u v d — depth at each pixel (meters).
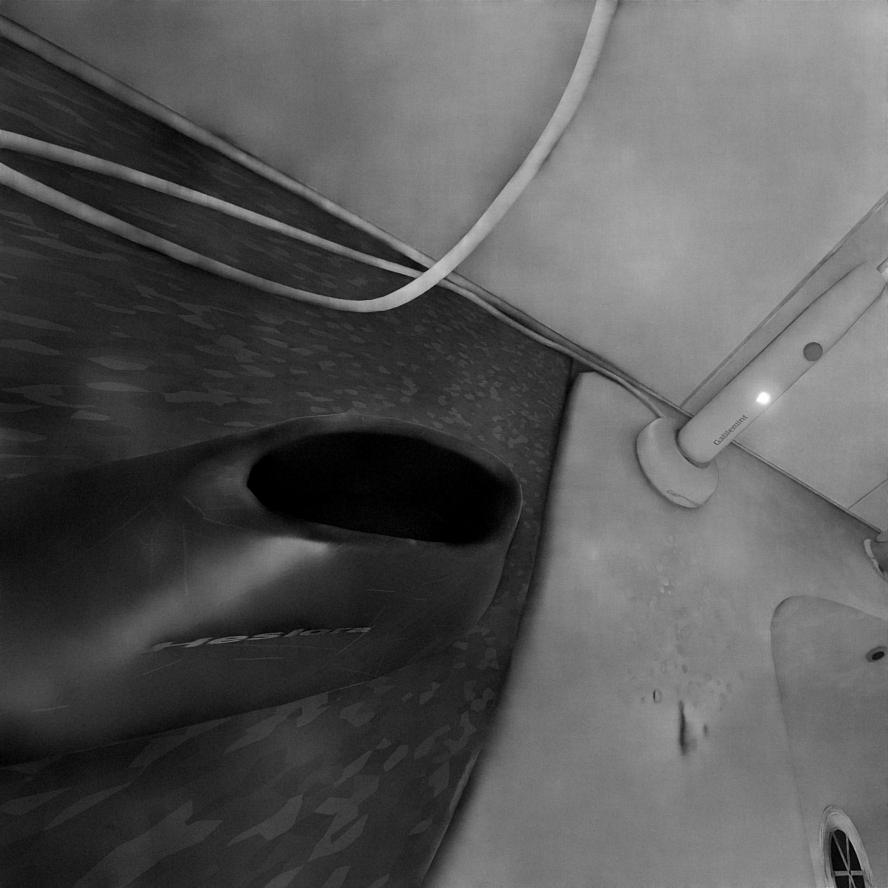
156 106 0.256
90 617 0.125
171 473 0.129
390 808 0.143
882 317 0.386
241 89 0.255
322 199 0.270
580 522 0.232
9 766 0.131
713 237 0.315
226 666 0.134
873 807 0.470
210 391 0.182
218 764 0.137
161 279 0.203
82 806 0.131
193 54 0.251
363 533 0.132
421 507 0.179
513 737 0.159
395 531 0.169
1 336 0.175
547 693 0.171
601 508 0.248
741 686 0.239
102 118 0.244
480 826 0.147
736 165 0.292
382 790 0.144
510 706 0.165
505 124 0.261
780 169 0.299
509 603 0.186
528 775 0.156
